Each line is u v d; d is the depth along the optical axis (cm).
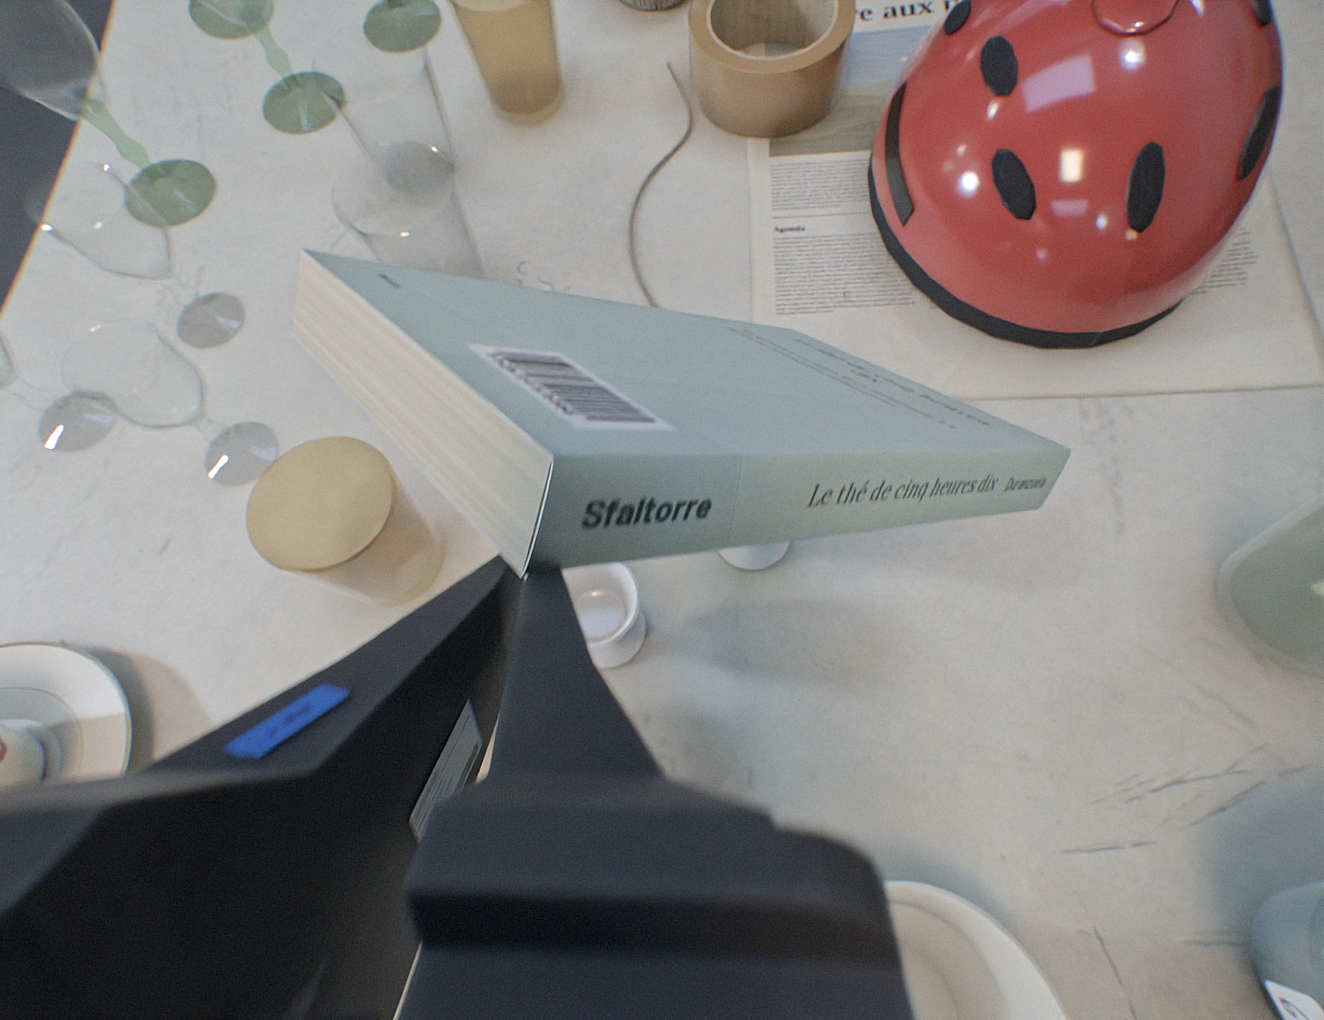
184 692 40.8
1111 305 40.8
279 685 40.5
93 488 46.1
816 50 47.9
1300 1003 27.9
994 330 44.0
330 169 54.5
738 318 46.8
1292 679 36.6
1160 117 37.4
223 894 6.2
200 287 51.3
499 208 51.8
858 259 47.7
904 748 36.6
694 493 12.7
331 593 42.2
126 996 5.5
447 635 9.6
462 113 55.5
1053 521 40.2
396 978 9.1
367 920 8.4
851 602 39.5
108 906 5.2
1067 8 39.2
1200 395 42.2
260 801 6.5
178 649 41.7
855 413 18.6
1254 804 34.8
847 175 50.2
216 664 41.2
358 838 8.0
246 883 6.5
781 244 48.6
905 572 39.9
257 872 6.6
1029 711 36.8
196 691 40.8
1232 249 45.4
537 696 8.2
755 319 46.7
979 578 39.4
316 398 47.2
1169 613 38.0
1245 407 41.8
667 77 55.1
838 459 15.0
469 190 52.7
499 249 50.5
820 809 35.9
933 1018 32.1
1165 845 34.4
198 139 56.5
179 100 58.0
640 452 11.7
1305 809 34.7
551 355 15.5
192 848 5.8
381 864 8.5
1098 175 37.9
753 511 14.0
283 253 51.9
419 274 18.8
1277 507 39.6
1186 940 33.2
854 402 19.8
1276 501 39.7
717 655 39.0
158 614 42.6
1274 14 40.4
